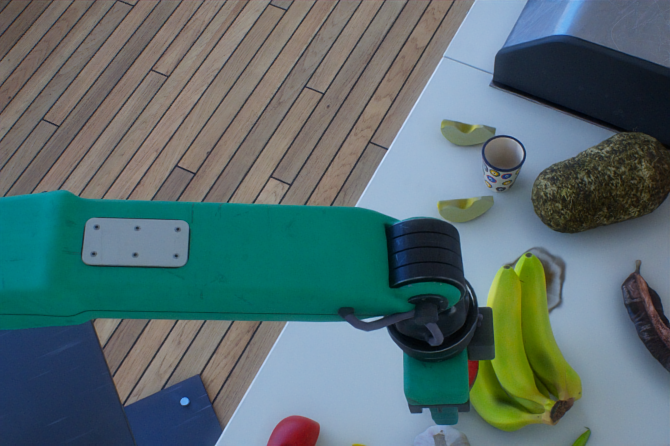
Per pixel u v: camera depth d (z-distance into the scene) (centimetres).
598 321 99.4
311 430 91.5
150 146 226.5
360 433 94.4
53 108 234.0
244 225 56.8
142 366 197.4
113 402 100.1
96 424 98.9
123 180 221.8
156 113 231.6
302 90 233.1
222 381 194.8
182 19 247.2
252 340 199.3
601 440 92.8
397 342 64.9
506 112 113.9
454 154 111.1
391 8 245.6
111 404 100.0
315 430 91.7
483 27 121.0
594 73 105.6
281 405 96.3
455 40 120.1
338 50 239.1
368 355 98.7
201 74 237.2
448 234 58.4
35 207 55.6
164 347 199.4
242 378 195.0
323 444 94.0
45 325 56.4
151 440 187.7
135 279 54.0
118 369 197.4
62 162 225.4
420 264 56.6
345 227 57.7
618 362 96.9
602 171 98.8
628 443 92.5
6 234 54.9
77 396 100.7
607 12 105.5
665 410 94.0
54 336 104.4
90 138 228.6
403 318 57.8
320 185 218.4
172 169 222.9
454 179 109.3
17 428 99.1
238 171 221.5
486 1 123.3
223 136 226.9
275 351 99.4
